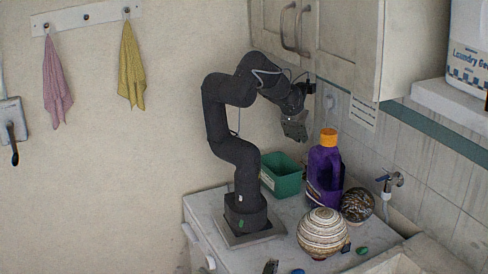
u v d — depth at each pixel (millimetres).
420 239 1121
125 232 1466
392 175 1190
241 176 1178
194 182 1517
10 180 1188
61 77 1106
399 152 1210
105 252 1460
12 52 1051
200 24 1297
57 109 1127
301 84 1390
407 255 1063
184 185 1503
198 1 1262
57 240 1348
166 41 1269
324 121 1579
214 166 1529
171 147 1420
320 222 1050
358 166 1427
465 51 722
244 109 1492
